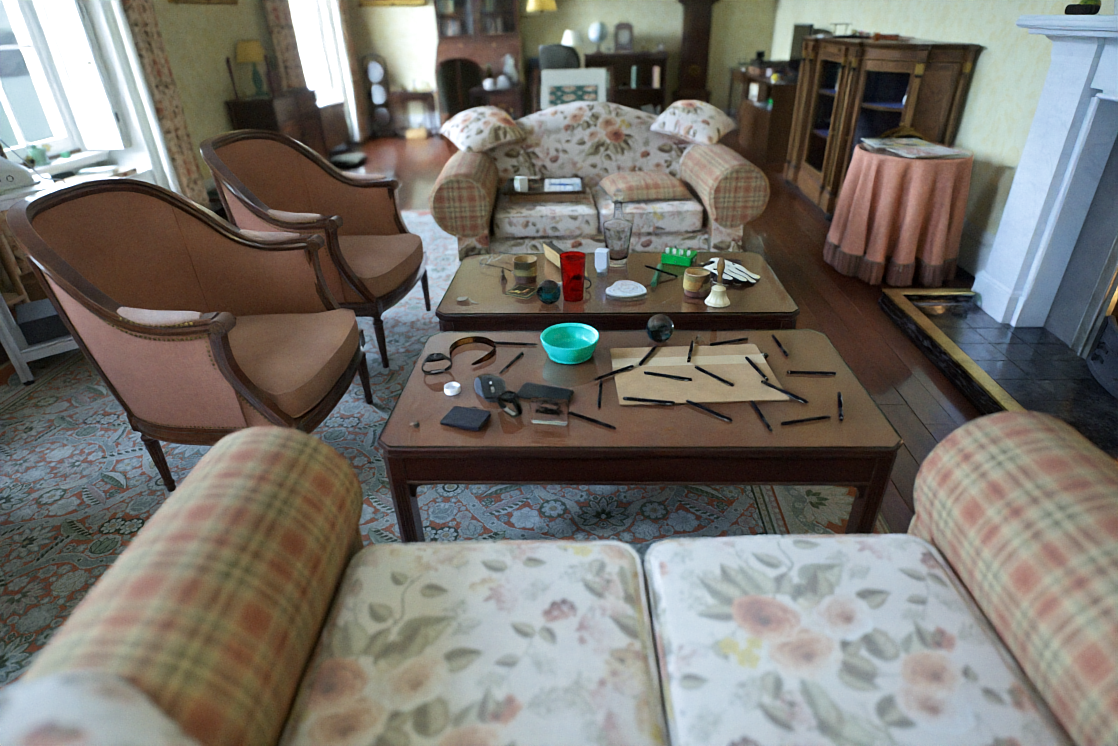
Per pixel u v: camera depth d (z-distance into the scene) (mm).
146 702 607
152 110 4086
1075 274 2587
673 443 1389
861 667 888
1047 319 2755
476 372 1693
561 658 919
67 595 1595
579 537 1739
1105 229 2426
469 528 1781
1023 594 876
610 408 1520
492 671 901
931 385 2398
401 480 1457
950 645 920
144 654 701
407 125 8062
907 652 908
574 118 3494
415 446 1404
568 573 1066
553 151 3531
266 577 859
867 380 2444
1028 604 865
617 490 1908
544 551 1120
